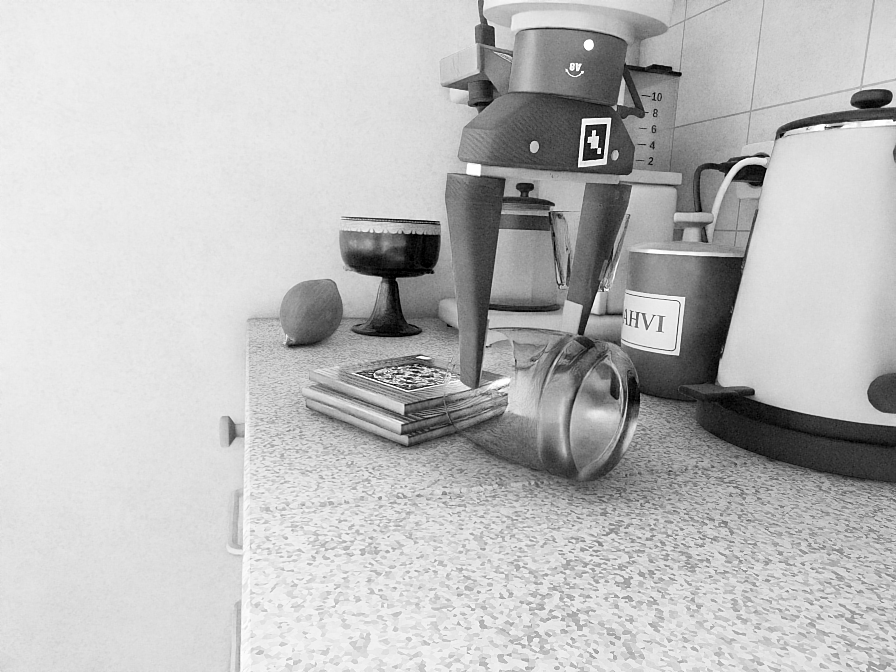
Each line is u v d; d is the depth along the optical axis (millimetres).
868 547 286
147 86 796
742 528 300
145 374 857
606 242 376
